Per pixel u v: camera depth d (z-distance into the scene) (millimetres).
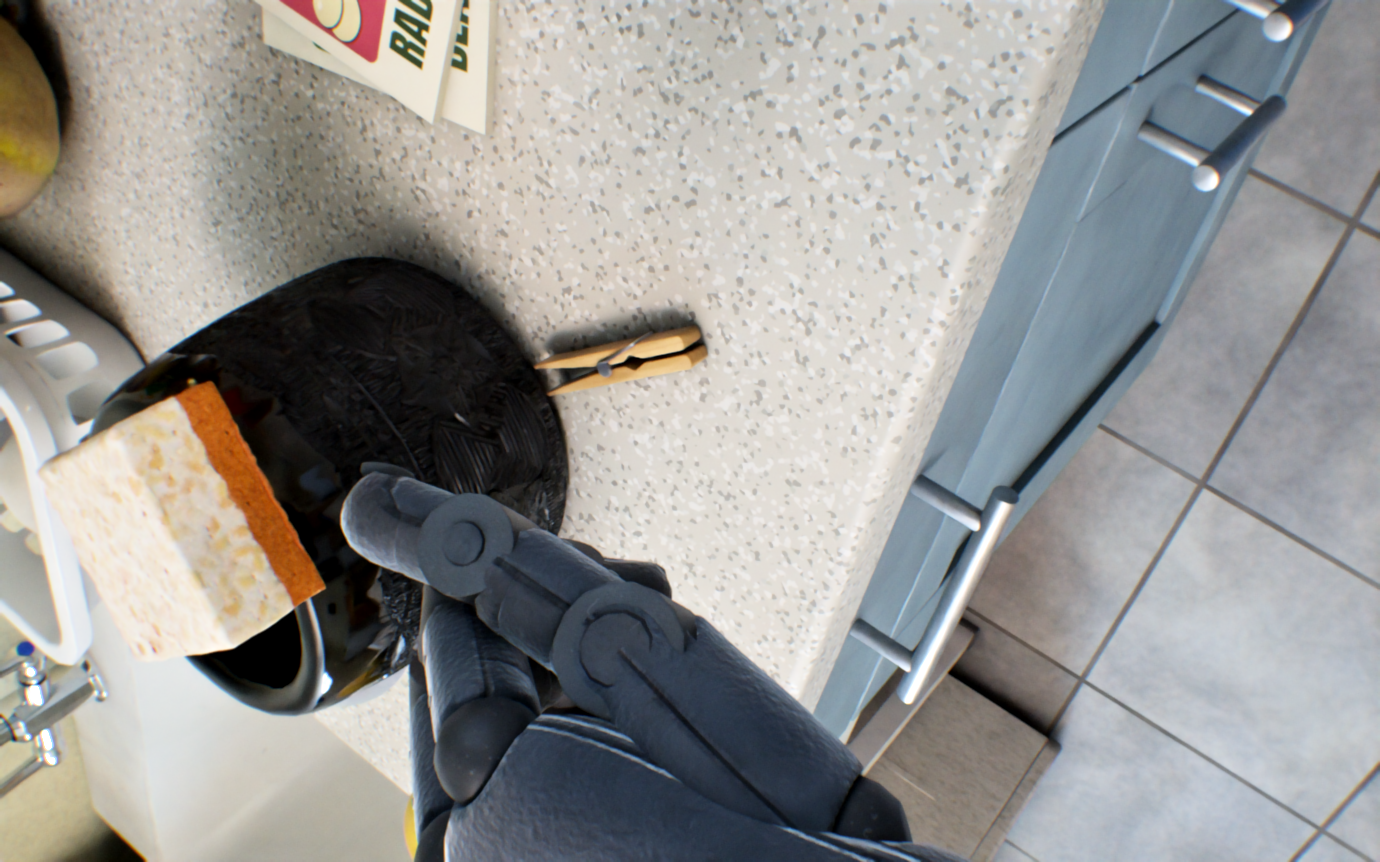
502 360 466
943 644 602
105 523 386
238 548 377
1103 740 1591
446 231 481
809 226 386
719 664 207
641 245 428
